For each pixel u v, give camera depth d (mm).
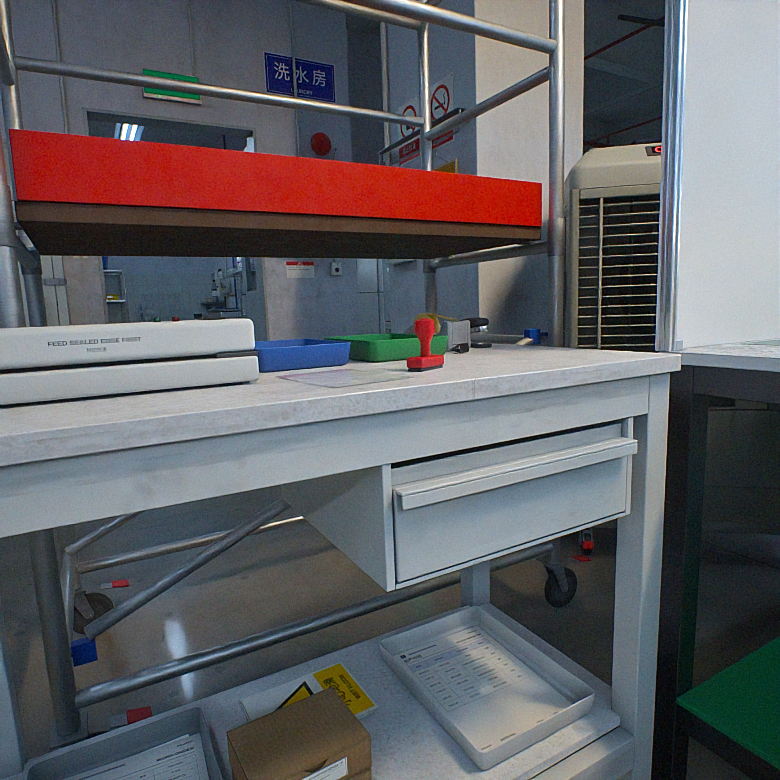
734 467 1815
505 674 1021
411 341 874
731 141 943
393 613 1683
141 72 3136
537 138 2289
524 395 682
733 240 977
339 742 753
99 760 844
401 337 1044
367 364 834
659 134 11289
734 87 930
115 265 6899
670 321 885
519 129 2238
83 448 441
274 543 2227
